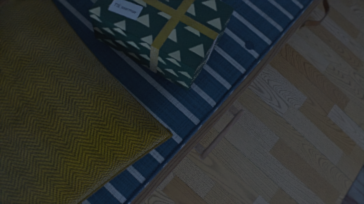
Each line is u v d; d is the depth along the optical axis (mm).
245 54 600
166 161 517
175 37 491
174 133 533
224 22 511
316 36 1229
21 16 469
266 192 1000
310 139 1079
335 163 1060
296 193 1010
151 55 511
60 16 507
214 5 520
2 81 417
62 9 586
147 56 524
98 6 494
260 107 1095
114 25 489
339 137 1095
